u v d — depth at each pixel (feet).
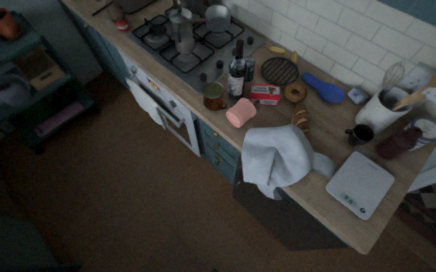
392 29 2.629
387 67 2.939
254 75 3.638
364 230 2.587
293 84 3.404
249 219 5.490
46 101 6.253
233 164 4.240
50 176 6.091
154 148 6.389
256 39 3.973
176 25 3.210
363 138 3.000
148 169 6.116
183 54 3.748
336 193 2.721
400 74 2.884
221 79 3.617
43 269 4.021
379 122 2.882
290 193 2.894
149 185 5.919
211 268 5.049
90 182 5.991
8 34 4.600
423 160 2.941
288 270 4.999
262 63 3.748
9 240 4.203
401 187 2.794
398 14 2.498
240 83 3.041
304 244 3.920
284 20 3.561
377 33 2.764
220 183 5.900
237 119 3.055
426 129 2.725
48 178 6.067
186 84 3.572
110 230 5.450
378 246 5.167
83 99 6.615
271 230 4.987
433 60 2.546
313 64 3.705
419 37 2.500
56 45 6.185
